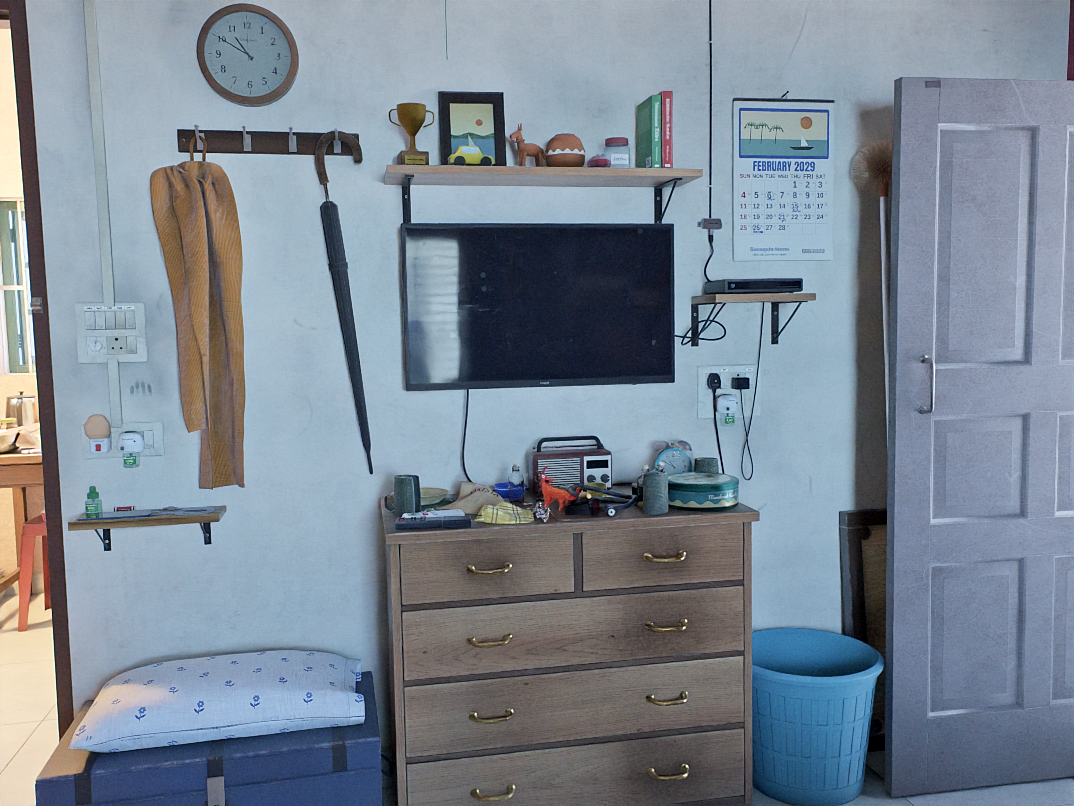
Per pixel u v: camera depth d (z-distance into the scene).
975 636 2.481
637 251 2.519
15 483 3.904
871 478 2.798
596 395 2.613
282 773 2.070
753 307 2.681
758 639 2.712
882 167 2.605
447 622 2.139
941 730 2.479
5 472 3.893
